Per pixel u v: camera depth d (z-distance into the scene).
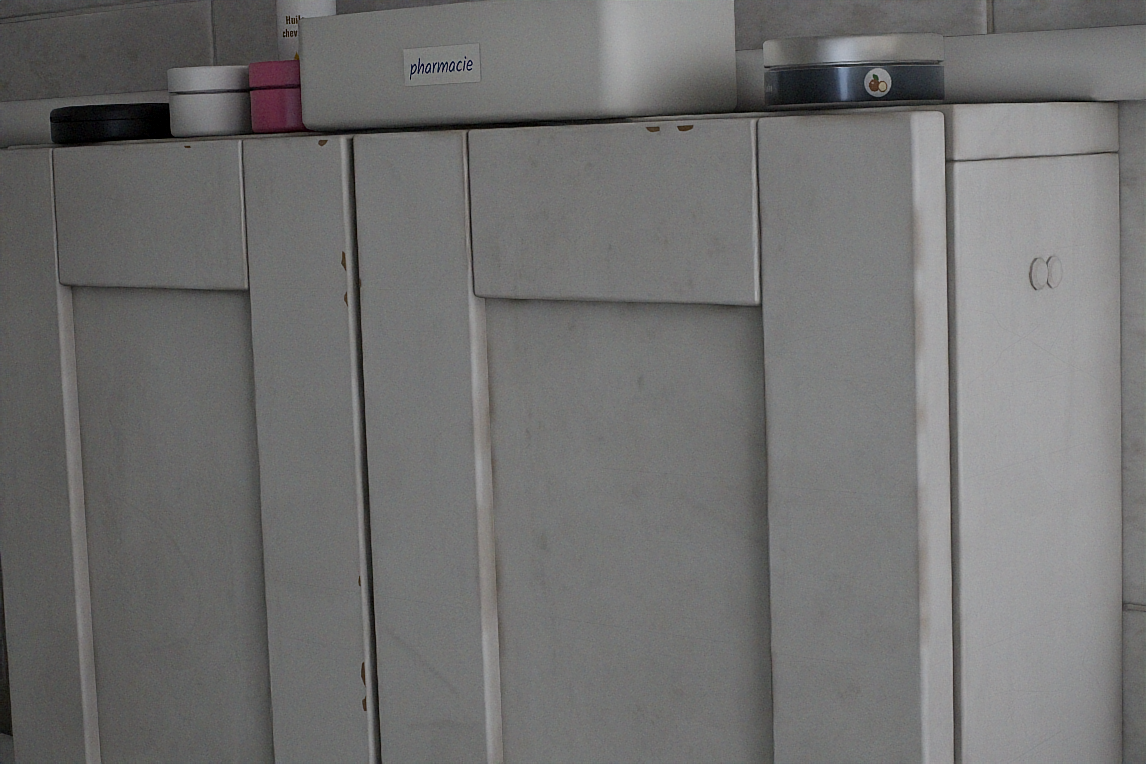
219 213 0.895
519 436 0.804
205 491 0.932
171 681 0.963
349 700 0.873
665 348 0.753
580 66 0.768
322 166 0.850
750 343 0.729
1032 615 0.733
